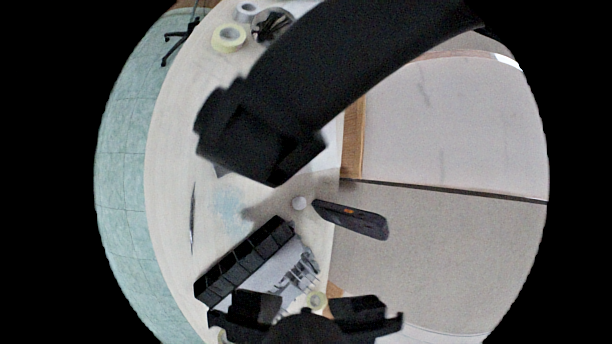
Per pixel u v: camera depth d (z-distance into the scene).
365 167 0.389
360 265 0.351
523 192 0.087
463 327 0.098
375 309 0.083
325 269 0.352
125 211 0.334
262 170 0.083
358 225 0.221
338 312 0.112
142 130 0.428
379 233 0.198
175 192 0.123
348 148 0.423
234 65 0.152
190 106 0.123
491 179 0.160
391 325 0.070
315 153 0.082
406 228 0.276
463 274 0.162
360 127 0.390
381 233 0.194
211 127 0.053
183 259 0.124
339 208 0.235
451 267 0.187
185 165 0.131
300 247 0.228
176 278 0.109
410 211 0.273
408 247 0.267
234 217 0.184
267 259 0.182
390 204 0.309
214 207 0.163
